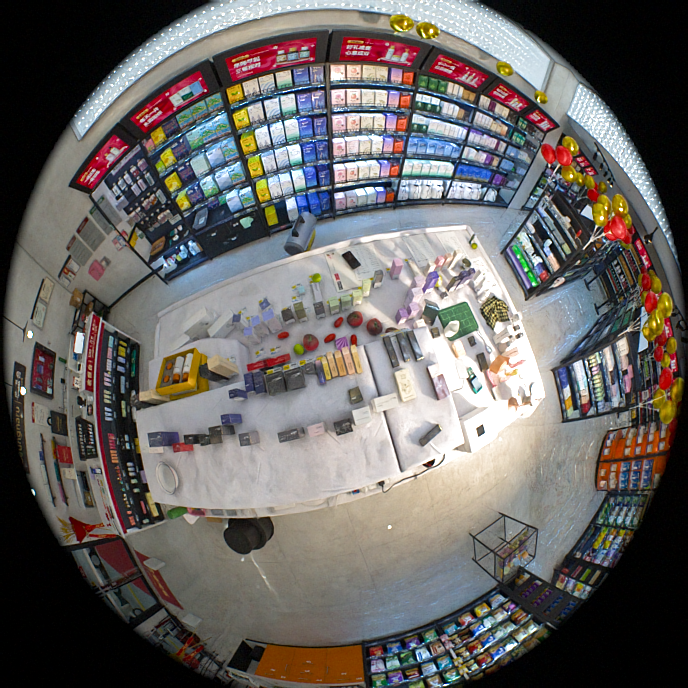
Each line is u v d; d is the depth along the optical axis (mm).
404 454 826
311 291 1443
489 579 1116
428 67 752
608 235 617
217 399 897
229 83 665
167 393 901
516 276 2418
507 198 2811
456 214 2750
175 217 1932
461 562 1324
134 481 1249
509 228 2752
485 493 1604
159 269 2510
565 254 1364
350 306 1406
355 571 1395
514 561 797
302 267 1506
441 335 1341
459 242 1596
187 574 1122
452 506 1598
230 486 771
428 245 1570
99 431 972
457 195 2654
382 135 1712
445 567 1329
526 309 2253
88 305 1728
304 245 2216
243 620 917
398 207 2741
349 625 1035
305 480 796
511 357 1169
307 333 1352
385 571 1381
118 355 1681
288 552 1468
